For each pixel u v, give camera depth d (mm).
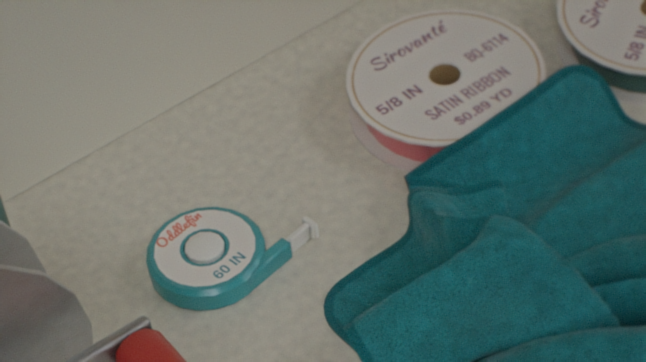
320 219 725
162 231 714
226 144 761
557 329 634
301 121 764
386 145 744
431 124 725
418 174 720
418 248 702
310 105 770
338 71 783
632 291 643
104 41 729
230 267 696
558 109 722
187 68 770
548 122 721
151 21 738
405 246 706
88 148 764
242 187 743
